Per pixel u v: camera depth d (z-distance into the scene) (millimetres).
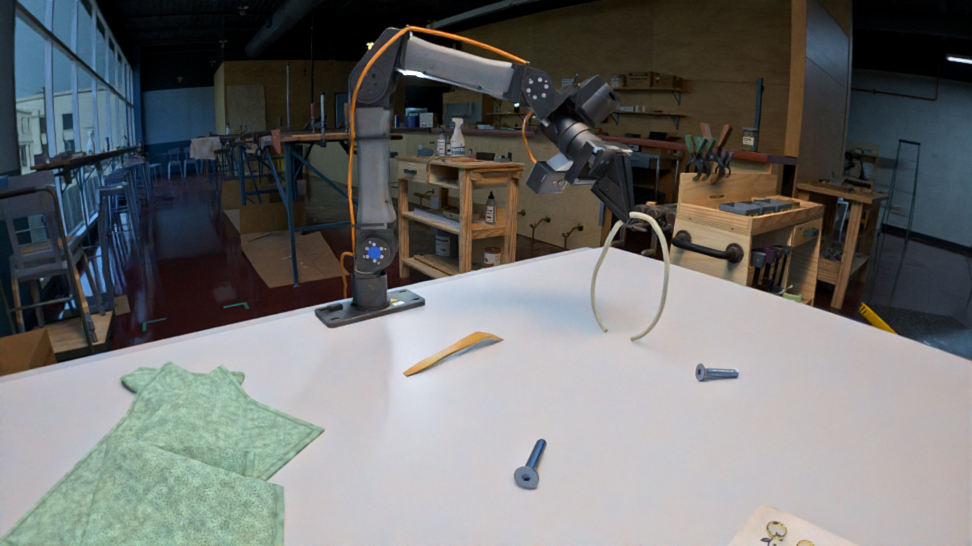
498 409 531
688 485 398
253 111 11310
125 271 3547
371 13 11031
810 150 3150
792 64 2825
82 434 413
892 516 309
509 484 411
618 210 665
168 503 322
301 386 561
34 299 1998
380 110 672
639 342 700
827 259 3309
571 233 4334
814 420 477
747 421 489
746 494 376
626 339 711
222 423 452
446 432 487
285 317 772
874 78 6572
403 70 662
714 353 660
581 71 6578
